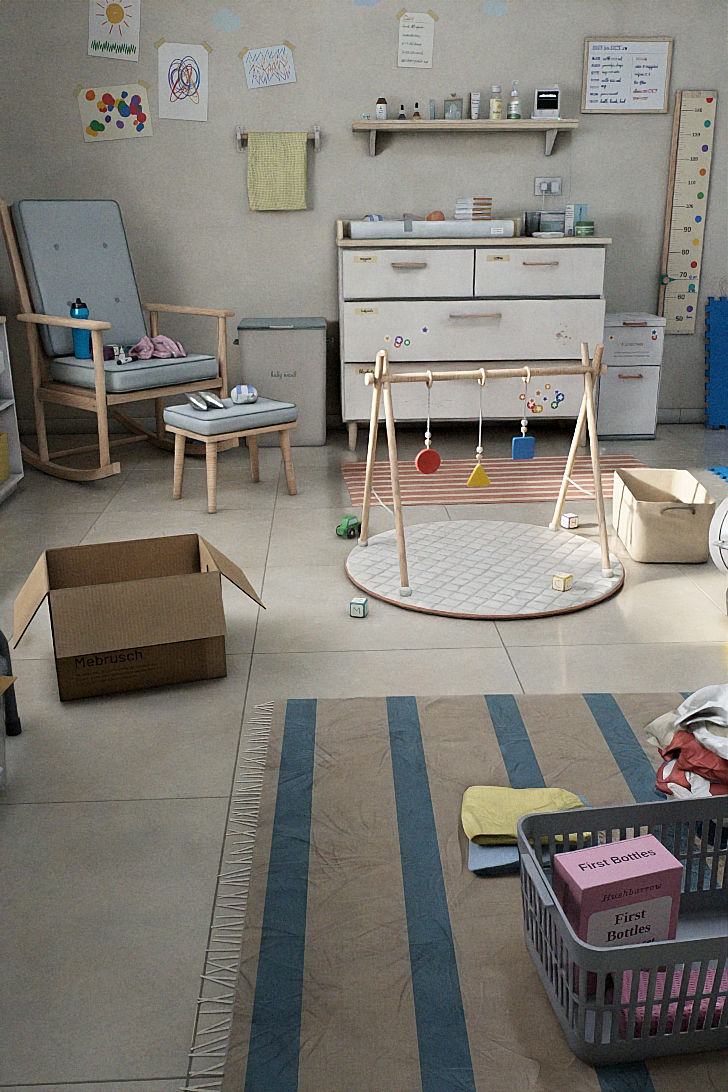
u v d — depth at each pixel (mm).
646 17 4210
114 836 1639
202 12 4125
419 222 4000
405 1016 1262
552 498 3535
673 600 2612
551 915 1207
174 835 1640
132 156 4291
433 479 3799
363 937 1399
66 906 1474
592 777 1789
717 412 4636
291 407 3495
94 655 2085
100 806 1722
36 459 3959
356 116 4282
